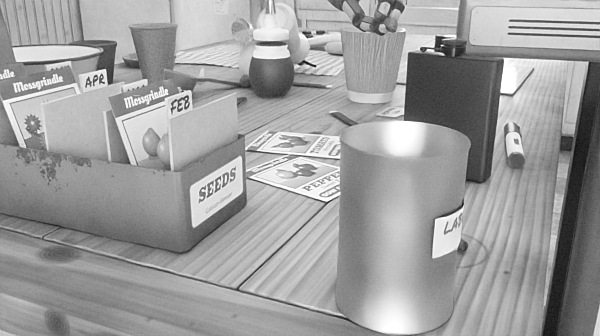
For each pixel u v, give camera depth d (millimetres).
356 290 338
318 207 510
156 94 462
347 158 322
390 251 318
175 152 408
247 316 352
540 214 498
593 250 845
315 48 1481
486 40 725
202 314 353
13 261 415
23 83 488
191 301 367
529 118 812
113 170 425
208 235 456
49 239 451
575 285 880
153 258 420
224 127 468
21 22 2859
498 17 713
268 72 907
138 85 447
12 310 376
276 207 510
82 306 361
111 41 1042
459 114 557
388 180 305
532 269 408
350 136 354
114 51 1017
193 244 434
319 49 1464
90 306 361
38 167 455
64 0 3081
